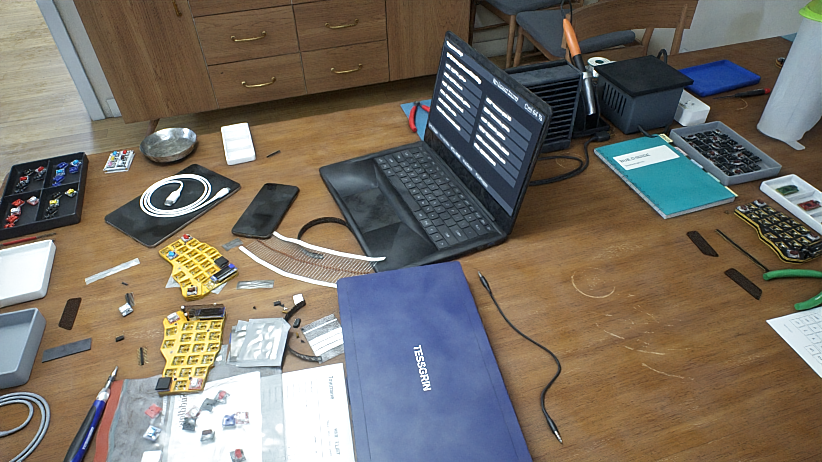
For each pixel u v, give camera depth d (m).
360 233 0.888
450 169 1.008
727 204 0.939
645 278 0.815
